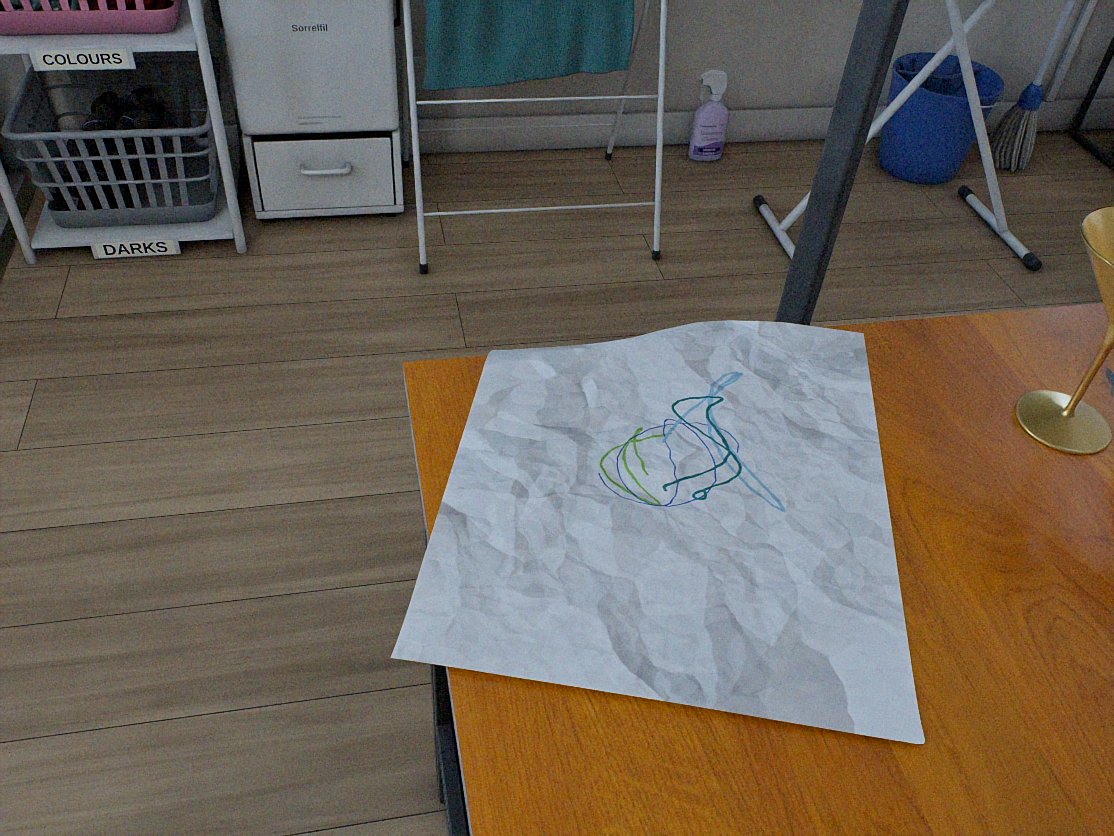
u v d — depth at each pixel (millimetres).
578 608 626
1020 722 586
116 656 1388
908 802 544
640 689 581
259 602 1471
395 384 1856
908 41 2591
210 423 1747
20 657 1377
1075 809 548
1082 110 2796
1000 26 2614
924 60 2587
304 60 1982
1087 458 764
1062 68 2726
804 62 2574
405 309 2032
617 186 2468
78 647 1394
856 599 646
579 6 2058
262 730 1319
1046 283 2263
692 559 662
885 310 2141
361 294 2061
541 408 765
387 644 1431
